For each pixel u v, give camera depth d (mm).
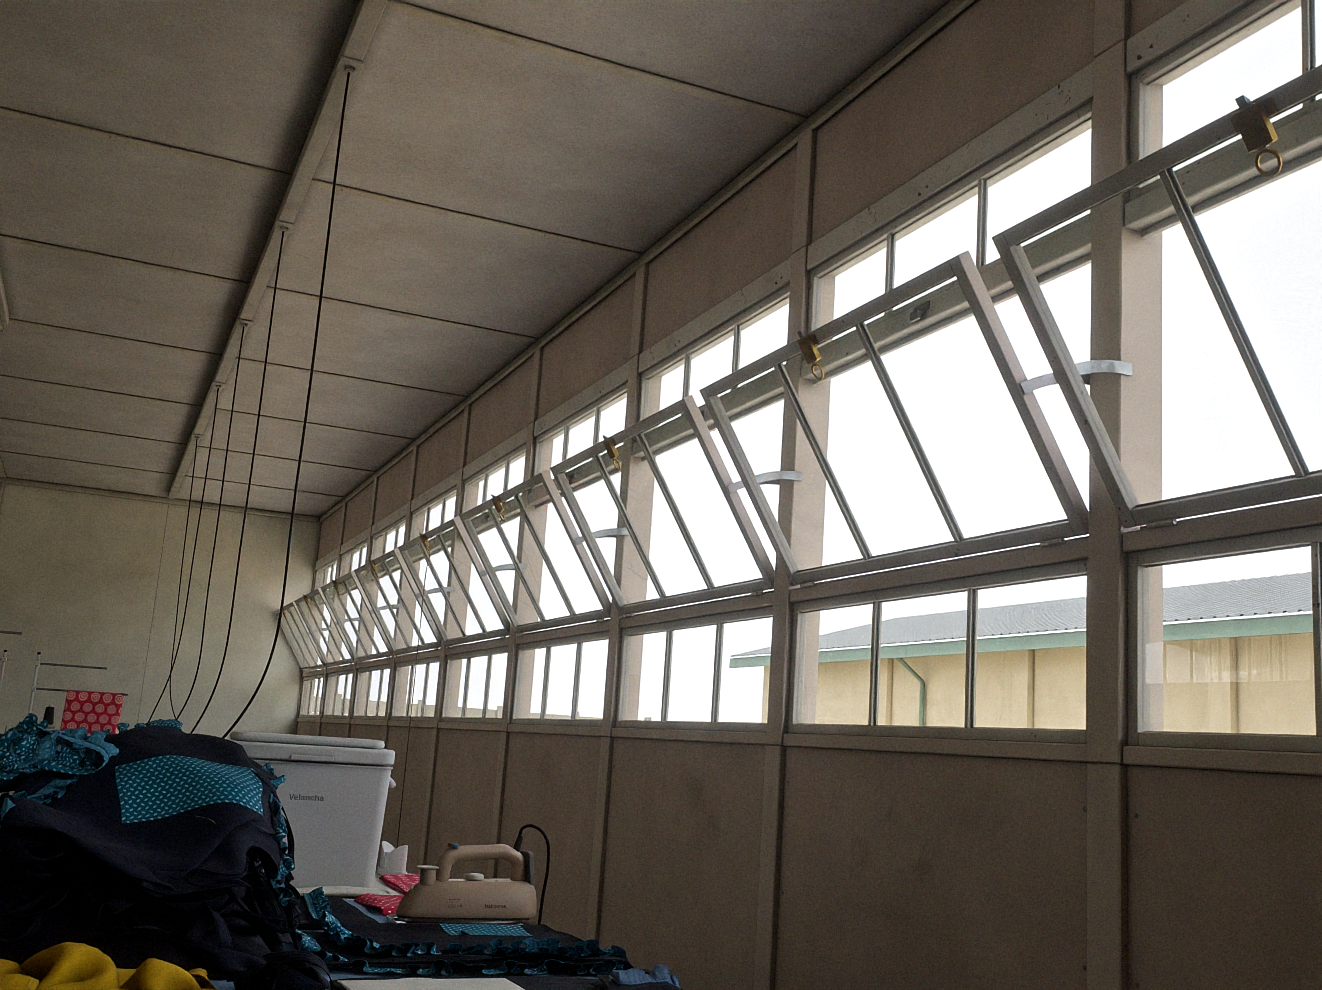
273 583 10978
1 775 2129
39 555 10316
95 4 3339
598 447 4031
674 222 4436
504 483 6100
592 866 4373
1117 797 2224
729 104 3590
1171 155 1911
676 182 4123
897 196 3162
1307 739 1921
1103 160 2480
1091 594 2347
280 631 10945
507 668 5575
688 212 4346
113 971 1751
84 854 2046
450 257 4905
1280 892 1927
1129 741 2240
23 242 5049
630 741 4260
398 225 4632
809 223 3574
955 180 2950
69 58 3623
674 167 4019
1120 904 2190
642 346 4652
